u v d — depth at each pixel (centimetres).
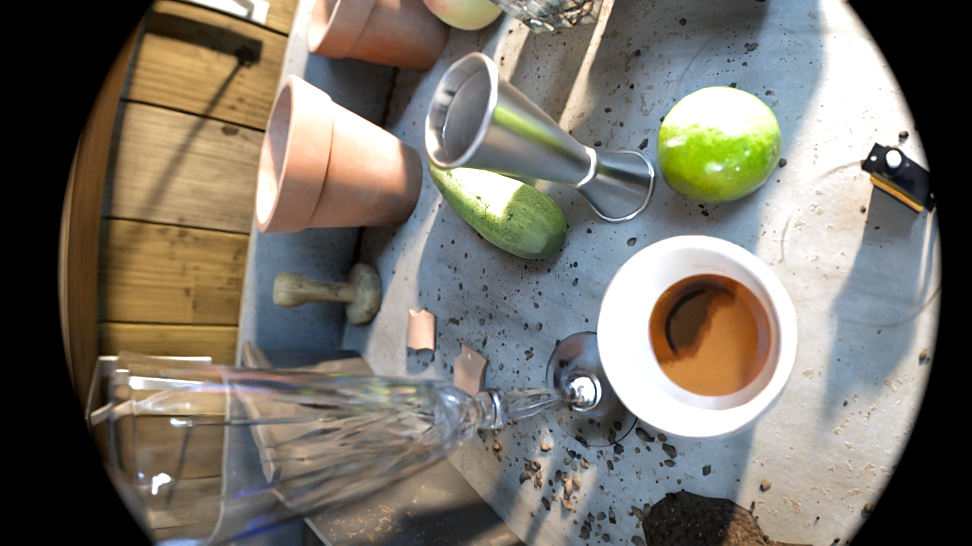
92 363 33.1
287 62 40.3
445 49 39.1
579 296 24.0
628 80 22.5
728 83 18.1
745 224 17.3
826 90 14.8
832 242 14.5
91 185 27.8
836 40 14.3
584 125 24.8
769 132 13.7
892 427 12.1
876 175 12.0
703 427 12.9
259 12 37.9
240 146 42.9
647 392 15.6
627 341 16.8
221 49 38.5
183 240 41.5
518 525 26.0
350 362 44.6
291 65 40.7
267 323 47.0
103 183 32.8
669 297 16.9
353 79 45.5
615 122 23.1
